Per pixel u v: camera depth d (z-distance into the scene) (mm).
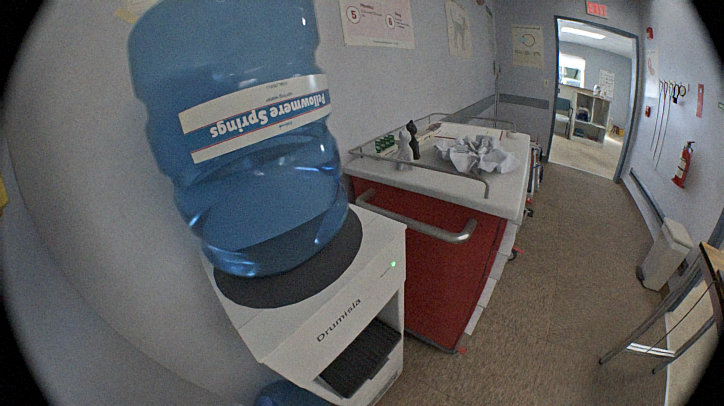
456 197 455
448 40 1098
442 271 617
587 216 1519
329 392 362
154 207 316
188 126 149
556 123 3850
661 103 699
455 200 460
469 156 505
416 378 837
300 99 204
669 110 583
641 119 1177
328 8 487
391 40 725
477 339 949
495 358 827
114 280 243
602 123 2880
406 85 879
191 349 405
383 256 355
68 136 129
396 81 819
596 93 2713
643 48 744
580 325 776
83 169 172
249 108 168
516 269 1279
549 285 1091
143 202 295
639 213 1203
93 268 200
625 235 1152
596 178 2048
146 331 300
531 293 1090
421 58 918
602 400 340
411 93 924
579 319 810
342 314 307
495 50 2255
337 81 604
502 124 2828
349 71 626
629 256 967
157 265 333
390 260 379
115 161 231
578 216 1554
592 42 2988
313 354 276
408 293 797
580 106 3220
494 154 536
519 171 505
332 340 305
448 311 690
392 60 765
